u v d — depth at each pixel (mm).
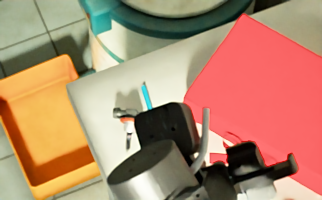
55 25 2268
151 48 1633
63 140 2114
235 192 746
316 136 1108
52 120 2138
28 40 2246
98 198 2050
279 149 1098
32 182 2061
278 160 1113
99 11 1580
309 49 1232
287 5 1266
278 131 1110
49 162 2086
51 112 2148
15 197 2046
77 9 2292
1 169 2078
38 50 2233
